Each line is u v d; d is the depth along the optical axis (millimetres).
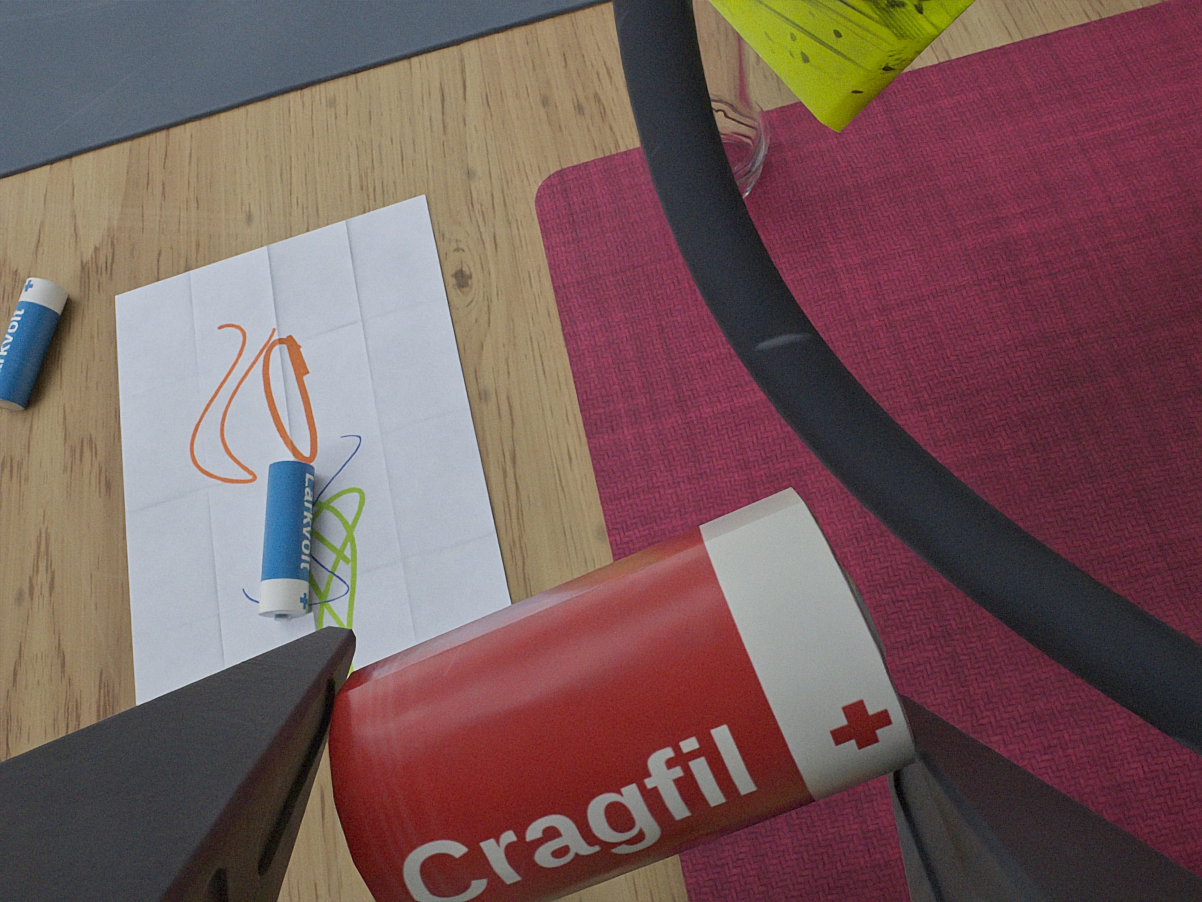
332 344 307
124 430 309
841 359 273
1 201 356
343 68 345
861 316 277
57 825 68
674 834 92
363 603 274
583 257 300
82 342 326
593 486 275
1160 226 271
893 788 109
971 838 89
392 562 277
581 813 90
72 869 63
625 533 266
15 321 316
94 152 357
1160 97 285
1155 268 267
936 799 97
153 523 295
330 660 105
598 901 236
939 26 83
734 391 275
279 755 85
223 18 366
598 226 303
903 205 287
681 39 69
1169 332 259
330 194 329
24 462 313
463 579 271
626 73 72
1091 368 260
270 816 87
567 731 90
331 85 347
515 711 92
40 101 368
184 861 66
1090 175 280
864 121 300
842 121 102
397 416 293
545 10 338
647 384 281
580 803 90
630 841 92
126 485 302
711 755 88
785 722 87
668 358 283
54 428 315
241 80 352
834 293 281
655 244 297
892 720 87
